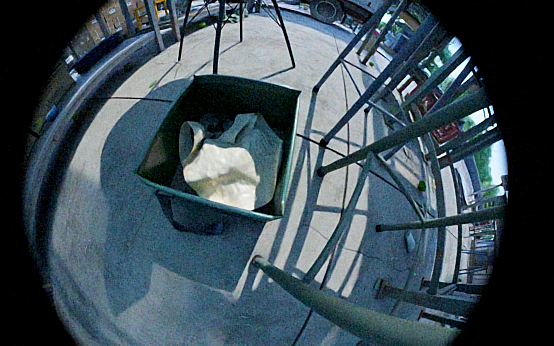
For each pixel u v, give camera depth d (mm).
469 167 1884
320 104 506
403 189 204
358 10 996
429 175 574
